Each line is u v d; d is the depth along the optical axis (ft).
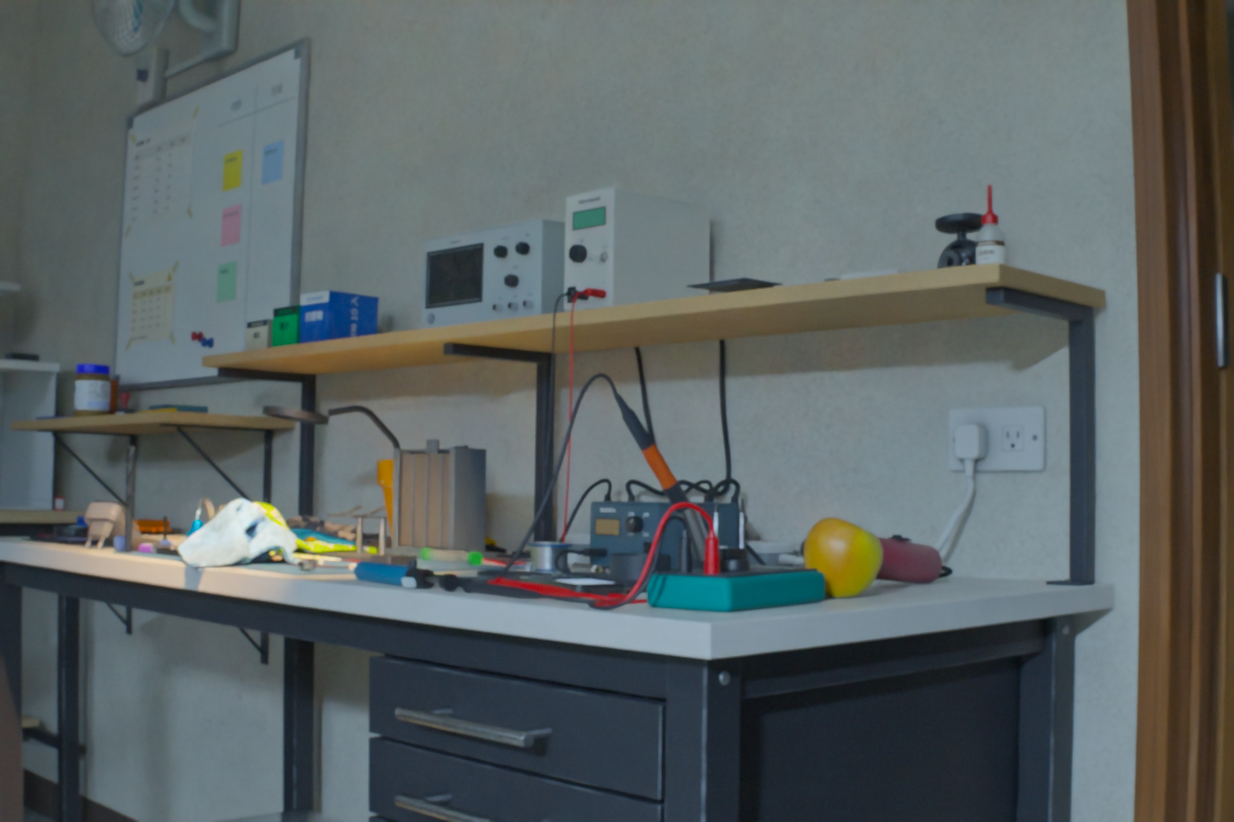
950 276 4.299
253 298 8.656
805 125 5.720
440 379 7.325
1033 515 4.894
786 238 5.758
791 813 3.741
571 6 6.779
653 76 6.354
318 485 8.087
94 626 10.184
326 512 8.013
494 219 7.091
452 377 7.255
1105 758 4.632
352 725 7.727
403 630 4.214
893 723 4.089
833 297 4.613
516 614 3.654
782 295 4.763
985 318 5.080
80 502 10.459
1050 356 4.884
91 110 10.784
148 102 9.819
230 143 9.004
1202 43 4.905
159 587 5.356
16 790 6.517
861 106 5.525
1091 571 4.610
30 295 11.437
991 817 4.471
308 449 7.953
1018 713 4.605
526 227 6.015
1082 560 4.592
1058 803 4.516
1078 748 4.706
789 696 3.751
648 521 5.016
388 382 7.651
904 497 5.283
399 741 4.201
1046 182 4.929
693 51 6.187
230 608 4.954
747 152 5.932
